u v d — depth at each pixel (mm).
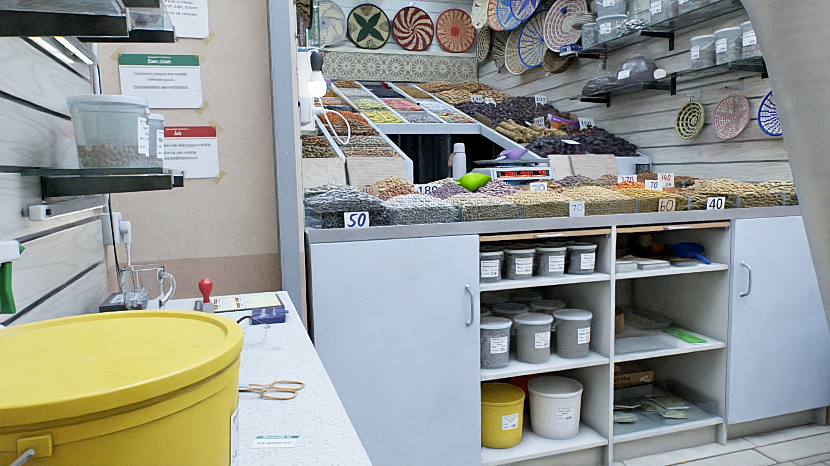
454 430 2054
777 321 2464
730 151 3059
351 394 1927
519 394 2289
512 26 5010
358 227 1900
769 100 2767
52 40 1083
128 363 380
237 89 1705
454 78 5901
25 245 884
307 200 2260
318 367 925
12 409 303
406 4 5768
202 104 1677
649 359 2878
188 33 1648
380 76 5671
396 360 1964
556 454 2263
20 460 301
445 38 5880
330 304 1877
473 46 6031
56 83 1093
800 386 2540
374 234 1916
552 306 2413
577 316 2255
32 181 931
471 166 4722
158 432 346
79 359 391
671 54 3425
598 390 2332
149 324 480
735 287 2377
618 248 2925
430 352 1998
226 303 1390
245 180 1734
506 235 2067
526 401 2553
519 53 4898
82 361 386
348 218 1891
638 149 3745
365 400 1944
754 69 2808
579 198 2219
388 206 2036
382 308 1931
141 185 1031
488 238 2047
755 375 2455
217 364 380
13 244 585
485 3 5512
